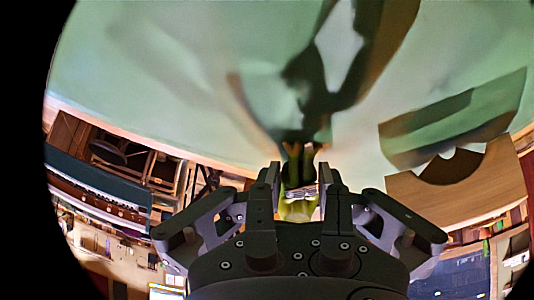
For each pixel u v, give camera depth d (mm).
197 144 165
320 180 155
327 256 70
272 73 108
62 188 721
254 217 94
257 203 105
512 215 1697
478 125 145
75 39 69
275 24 85
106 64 90
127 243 4067
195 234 95
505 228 1713
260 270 70
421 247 85
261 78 110
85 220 3479
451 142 167
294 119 139
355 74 108
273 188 139
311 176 160
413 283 5876
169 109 128
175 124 142
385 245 107
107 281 3081
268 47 95
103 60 87
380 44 92
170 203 1736
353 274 70
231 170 210
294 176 160
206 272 67
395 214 104
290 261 77
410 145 169
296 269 73
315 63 103
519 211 1631
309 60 101
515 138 170
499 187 114
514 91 109
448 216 131
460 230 2183
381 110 132
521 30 70
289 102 126
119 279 3389
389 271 70
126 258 3842
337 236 80
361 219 125
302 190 151
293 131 150
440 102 124
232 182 2727
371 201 117
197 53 94
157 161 1792
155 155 1548
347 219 94
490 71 98
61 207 3009
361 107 130
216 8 76
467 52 90
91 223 3579
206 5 74
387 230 106
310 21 84
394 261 75
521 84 103
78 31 66
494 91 112
